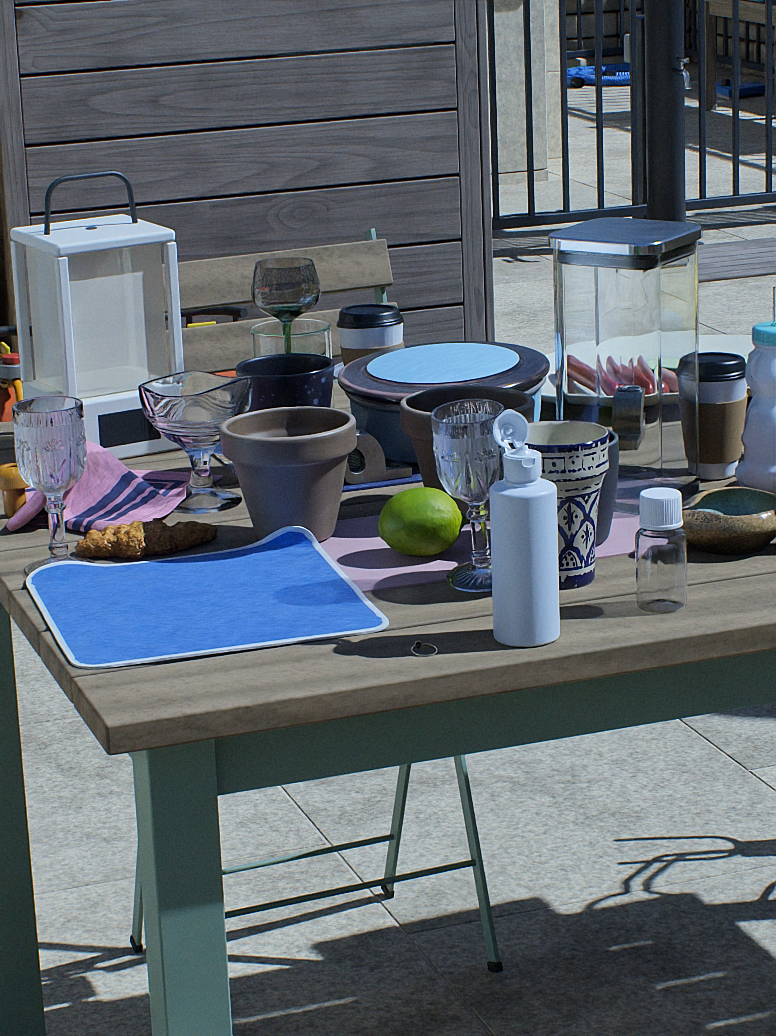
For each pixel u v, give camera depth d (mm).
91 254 2422
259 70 4911
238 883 3330
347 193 5031
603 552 2127
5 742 2640
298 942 3157
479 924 3186
